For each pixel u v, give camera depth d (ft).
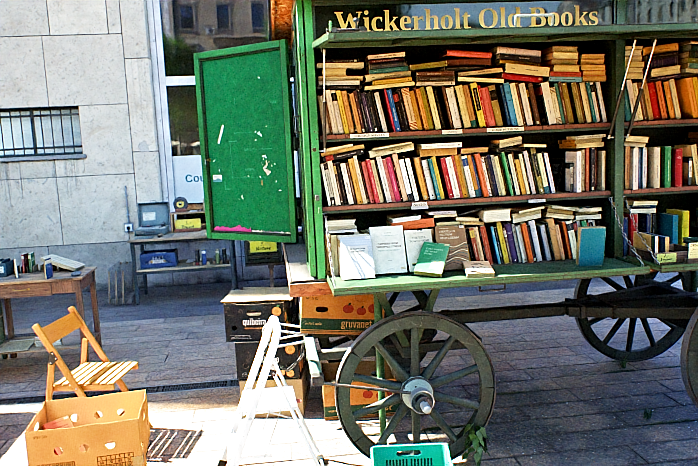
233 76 14.751
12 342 18.349
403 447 10.217
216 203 15.575
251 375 11.642
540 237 11.264
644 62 11.054
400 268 10.582
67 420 10.903
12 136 26.924
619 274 10.020
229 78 14.823
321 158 10.823
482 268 10.227
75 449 9.995
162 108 27.918
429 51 11.421
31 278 17.682
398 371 11.245
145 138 27.366
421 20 10.288
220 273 28.412
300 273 11.154
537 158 10.976
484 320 13.477
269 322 11.490
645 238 10.656
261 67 14.283
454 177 10.830
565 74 10.822
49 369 12.270
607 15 10.624
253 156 14.752
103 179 27.378
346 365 11.091
